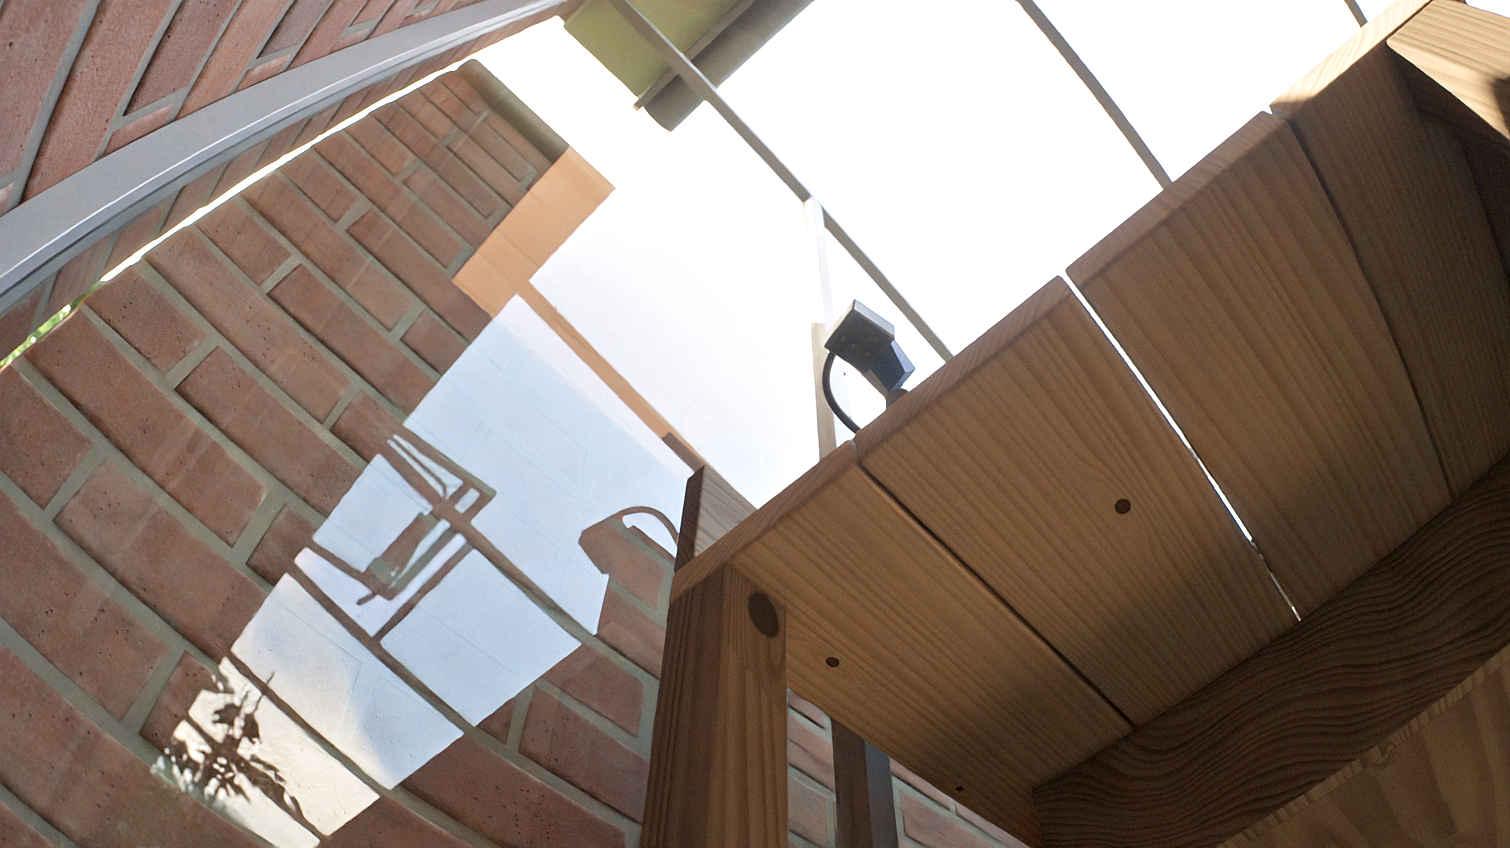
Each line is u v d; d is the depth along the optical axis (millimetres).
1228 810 494
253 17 415
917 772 611
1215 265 410
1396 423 461
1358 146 373
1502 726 450
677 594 520
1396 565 506
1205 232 401
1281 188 387
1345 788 462
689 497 602
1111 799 570
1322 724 481
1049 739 597
